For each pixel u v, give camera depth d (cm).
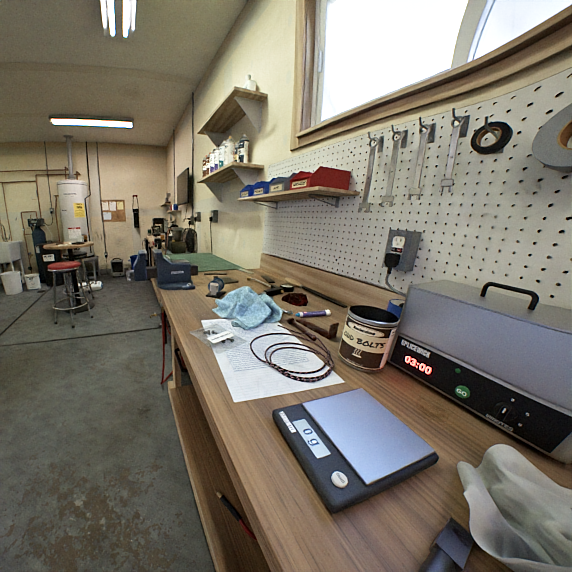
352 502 21.1
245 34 130.5
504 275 40.4
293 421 31.7
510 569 16.1
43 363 186.8
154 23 141.6
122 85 225.8
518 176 36.4
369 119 67.0
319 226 93.5
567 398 22.2
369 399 34.5
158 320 276.3
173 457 113.7
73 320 251.0
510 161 37.1
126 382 169.5
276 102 113.0
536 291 35.7
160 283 100.7
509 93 35.7
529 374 24.9
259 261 147.7
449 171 45.5
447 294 36.0
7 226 405.0
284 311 75.1
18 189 392.9
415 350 40.7
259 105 126.4
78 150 406.1
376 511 21.1
